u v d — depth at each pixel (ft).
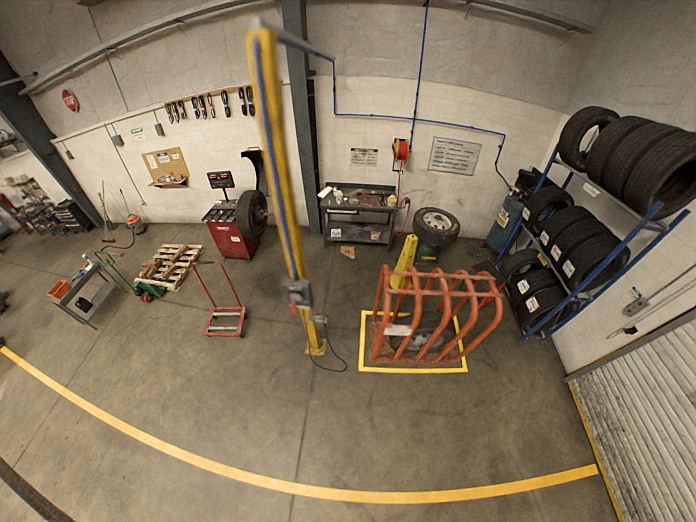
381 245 12.918
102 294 9.060
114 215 15.012
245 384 7.310
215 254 12.436
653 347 3.606
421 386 7.290
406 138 9.760
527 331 7.987
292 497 4.699
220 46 7.433
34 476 3.449
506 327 8.777
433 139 9.551
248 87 8.167
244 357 8.099
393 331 6.040
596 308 5.943
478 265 9.507
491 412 6.272
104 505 3.558
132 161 11.291
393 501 4.602
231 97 8.817
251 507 4.380
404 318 7.187
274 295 10.380
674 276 3.367
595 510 3.306
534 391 6.532
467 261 11.940
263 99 2.531
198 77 8.407
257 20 1.863
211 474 4.920
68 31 5.771
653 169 2.816
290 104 9.076
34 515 2.755
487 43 6.406
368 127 9.612
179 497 4.248
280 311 9.747
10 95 6.665
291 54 6.302
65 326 8.028
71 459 4.176
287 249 4.630
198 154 11.037
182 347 8.152
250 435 6.001
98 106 8.887
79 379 6.281
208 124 9.782
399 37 6.919
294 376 7.658
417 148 10.033
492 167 10.003
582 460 4.405
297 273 5.105
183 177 12.066
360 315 9.625
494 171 10.132
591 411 5.055
